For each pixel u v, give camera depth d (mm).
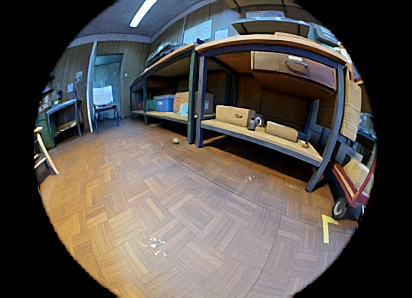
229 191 441
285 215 285
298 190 398
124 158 602
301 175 516
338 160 301
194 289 81
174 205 354
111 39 808
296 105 712
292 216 269
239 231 262
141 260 132
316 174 322
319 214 214
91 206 212
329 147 249
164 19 992
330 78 140
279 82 441
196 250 202
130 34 1123
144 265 120
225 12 561
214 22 753
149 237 214
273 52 287
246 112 612
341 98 130
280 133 519
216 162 659
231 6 418
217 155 743
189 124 818
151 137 1002
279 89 598
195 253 193
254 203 370
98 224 167
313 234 147
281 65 298
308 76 229
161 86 1481
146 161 606
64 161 340
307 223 208
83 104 1146
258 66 375
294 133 463
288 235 199
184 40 1178
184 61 823
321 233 125
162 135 1069
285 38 181
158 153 713
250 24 460
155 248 185
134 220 253
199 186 463
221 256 184
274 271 96
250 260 158
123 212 265
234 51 410
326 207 223
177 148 806
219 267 150
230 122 715
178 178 501
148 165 570
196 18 827
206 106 1065
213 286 92
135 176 466
